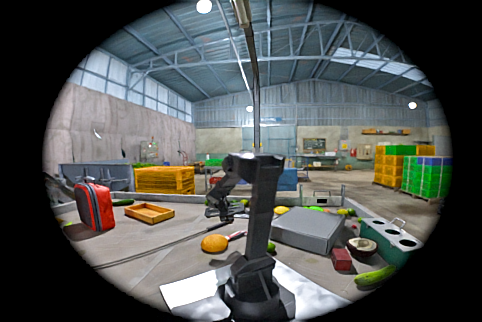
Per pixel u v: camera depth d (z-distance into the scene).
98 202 0.752
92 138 3.440
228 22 3.704
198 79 6.614
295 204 1.219
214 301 0.338
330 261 0.568
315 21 3.985
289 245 0.696
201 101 8.840
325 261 0.570
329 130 8.279
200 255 0.625
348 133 8.187
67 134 2.863
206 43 4.206
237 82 7.571
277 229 0.733
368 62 5.876
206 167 4.145
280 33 4.456
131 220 0.939
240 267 0.333
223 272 0.508
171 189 1.967
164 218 0.957
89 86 3.388
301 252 0.639
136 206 1.099
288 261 0.584
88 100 3.256
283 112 8.586
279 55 5.735
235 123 8.887
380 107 7.962
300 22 4.007
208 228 0.832
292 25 3.930
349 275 0.480
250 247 0.328
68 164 2.434
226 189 0.486
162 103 6.330
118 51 3.822
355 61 6.014
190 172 2.222
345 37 4.631
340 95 8.212
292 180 1.240
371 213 0.860
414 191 3.089
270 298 0.323
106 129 3.801
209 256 0.620
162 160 6.155
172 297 0.386
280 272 0.505
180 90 7.331
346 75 7.388
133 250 0.631
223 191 0.496
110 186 2.381
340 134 8.234
